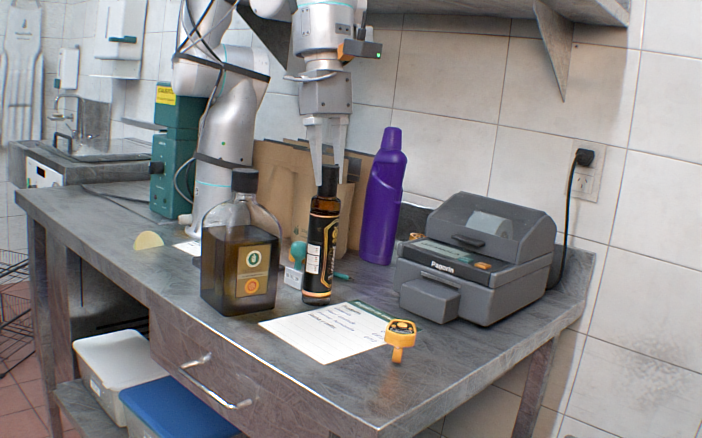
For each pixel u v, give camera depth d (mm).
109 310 1816
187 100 1260
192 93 1138
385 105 1421
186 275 981
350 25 841
